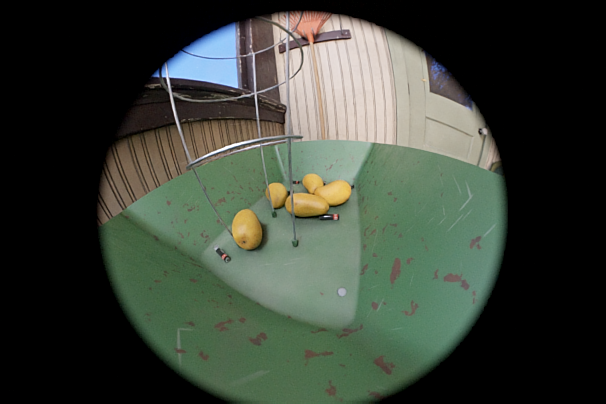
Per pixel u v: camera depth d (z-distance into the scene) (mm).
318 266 197
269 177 519
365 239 213
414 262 81
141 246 66
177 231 183
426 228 83
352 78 397
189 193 227
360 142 448
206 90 169
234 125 383
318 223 297
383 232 166
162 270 69
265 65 349
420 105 314
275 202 352
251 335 60
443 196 68
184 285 78
